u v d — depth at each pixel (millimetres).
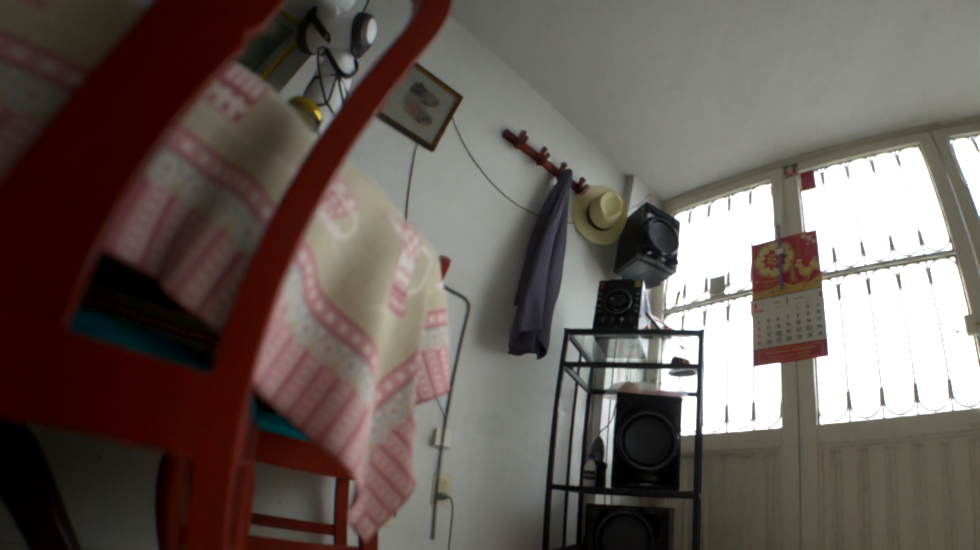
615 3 1234
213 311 176
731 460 1860
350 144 252
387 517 407
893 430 1539
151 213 122
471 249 1344
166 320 414
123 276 291
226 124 164
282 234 212
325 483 811
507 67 1456
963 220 1620
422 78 1059
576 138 1907
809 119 1863
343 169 304
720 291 2152
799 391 1770
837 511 1576
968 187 1618
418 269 469
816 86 1658
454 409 1245
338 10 450
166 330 415
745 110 1830
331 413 311
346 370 334
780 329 1884
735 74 1619
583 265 1919
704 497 1859
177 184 138
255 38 541
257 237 210
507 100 1476
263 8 135
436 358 551
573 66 1525
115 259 212
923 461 1467
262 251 198
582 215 1897
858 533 1517
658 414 1453
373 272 373
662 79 1643
